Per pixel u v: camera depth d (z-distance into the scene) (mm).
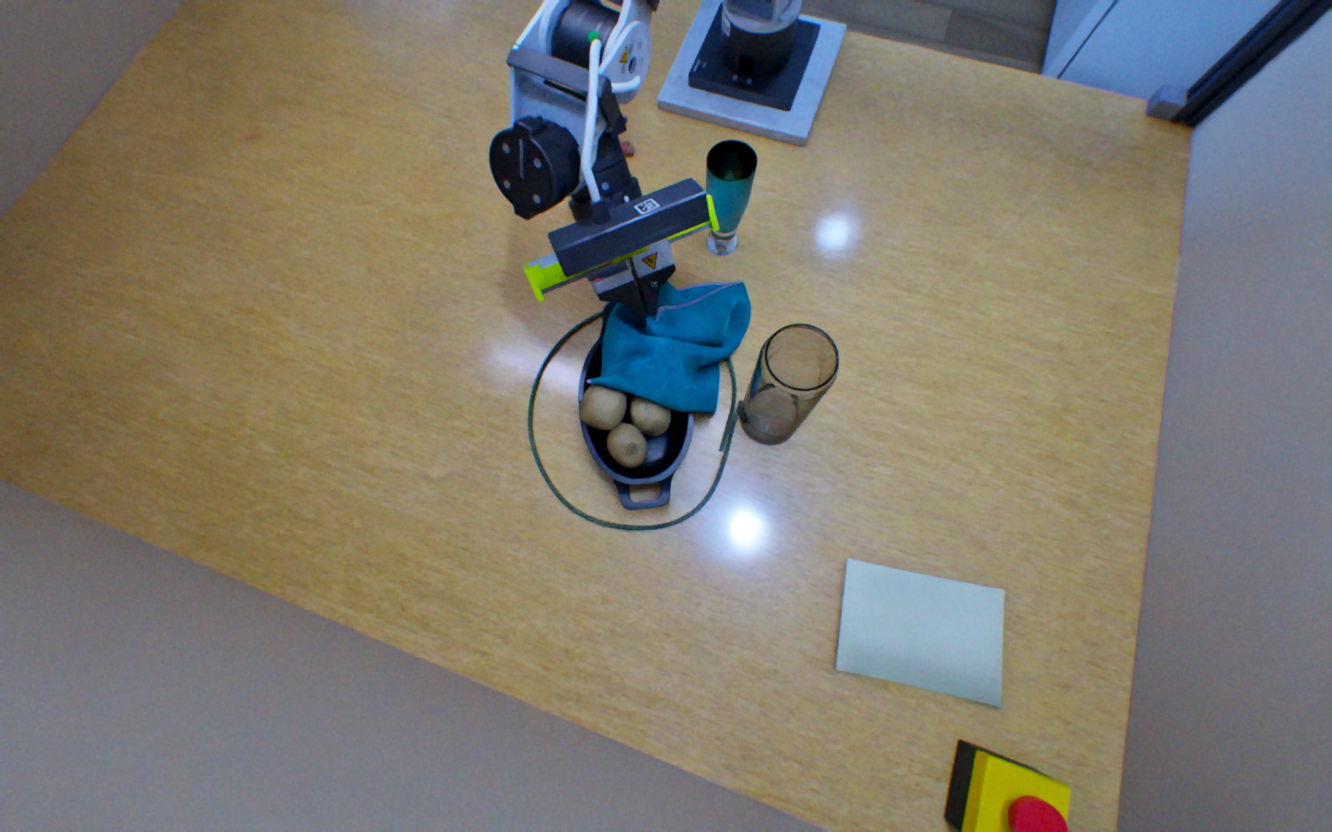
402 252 683
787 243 671
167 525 590
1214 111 673
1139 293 636
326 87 768
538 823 323
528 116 392
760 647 536
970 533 562
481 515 583
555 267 500
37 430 627
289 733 319
